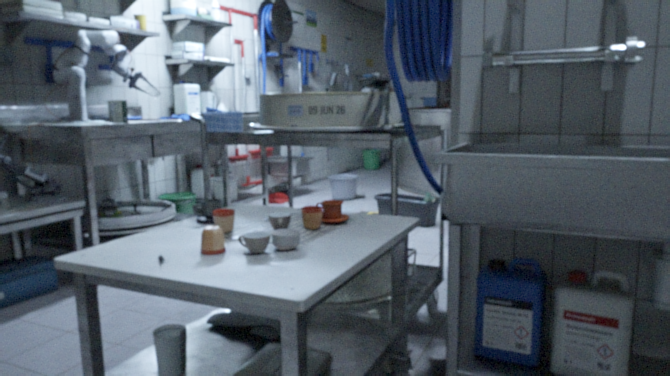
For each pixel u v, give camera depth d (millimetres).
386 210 4413
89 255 1347
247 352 1558
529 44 1631
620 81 1540
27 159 3150
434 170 5467
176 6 4144
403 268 1703
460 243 1446
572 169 1284
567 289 1415
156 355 1415
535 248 1717
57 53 3393
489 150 1691
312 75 6510
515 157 1324
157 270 1216
